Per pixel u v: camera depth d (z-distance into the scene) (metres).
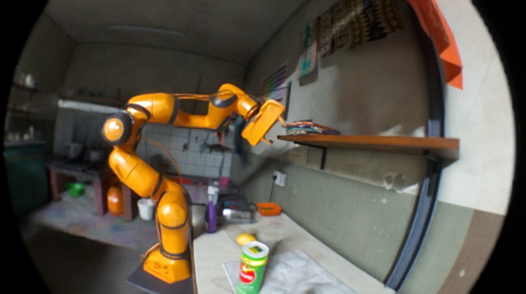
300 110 1.076
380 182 0.506
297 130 0.680
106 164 1.860
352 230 0.573
